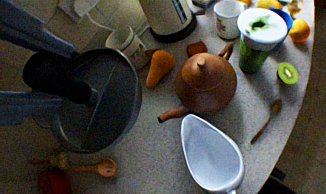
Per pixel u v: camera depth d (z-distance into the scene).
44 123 0.154
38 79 0.064
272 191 0.469
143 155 0.341
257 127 0.254
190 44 0.385
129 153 0.360
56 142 0.465
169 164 0.306
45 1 0.248
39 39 0.056
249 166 0.232
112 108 0.125
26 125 0.340
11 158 0.312
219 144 0.264
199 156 0.271
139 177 0.322
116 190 0.331
